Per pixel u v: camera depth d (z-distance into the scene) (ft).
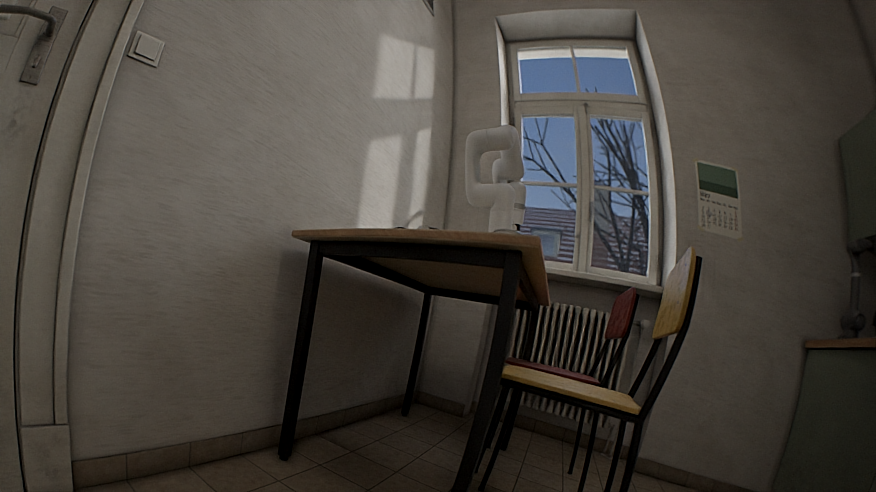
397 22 4.170
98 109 1.839
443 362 6.682
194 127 2.477
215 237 2.895
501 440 3.191
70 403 2.256
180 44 2.143
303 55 3.056
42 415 2.061
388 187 4.741
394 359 5.932
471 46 5.633
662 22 2.265
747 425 2.267
